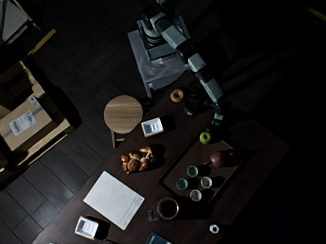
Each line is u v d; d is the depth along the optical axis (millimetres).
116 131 2256
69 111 2807
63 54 2965
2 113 2492
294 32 2850
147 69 2133
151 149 1851
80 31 3017
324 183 2486
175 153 1887
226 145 1873
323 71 2732
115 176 1877
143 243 1766
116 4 3068
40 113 2499
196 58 1558
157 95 2547
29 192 2640
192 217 1783
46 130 2543
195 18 2963
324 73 2726
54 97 2854
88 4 3092
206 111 1943
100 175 1886
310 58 2772
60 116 2669
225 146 1872
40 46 3005
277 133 2618
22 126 2481
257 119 2662
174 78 2466
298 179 2509
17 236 2552
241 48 2846
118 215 1816
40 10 3115
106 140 2711
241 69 2792
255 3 2958
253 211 2044
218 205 1790
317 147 2564
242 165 1840
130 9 3041
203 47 2877
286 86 2720
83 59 2935
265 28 2881
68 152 2708
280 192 2492
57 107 2700
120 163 1896
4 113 2508
